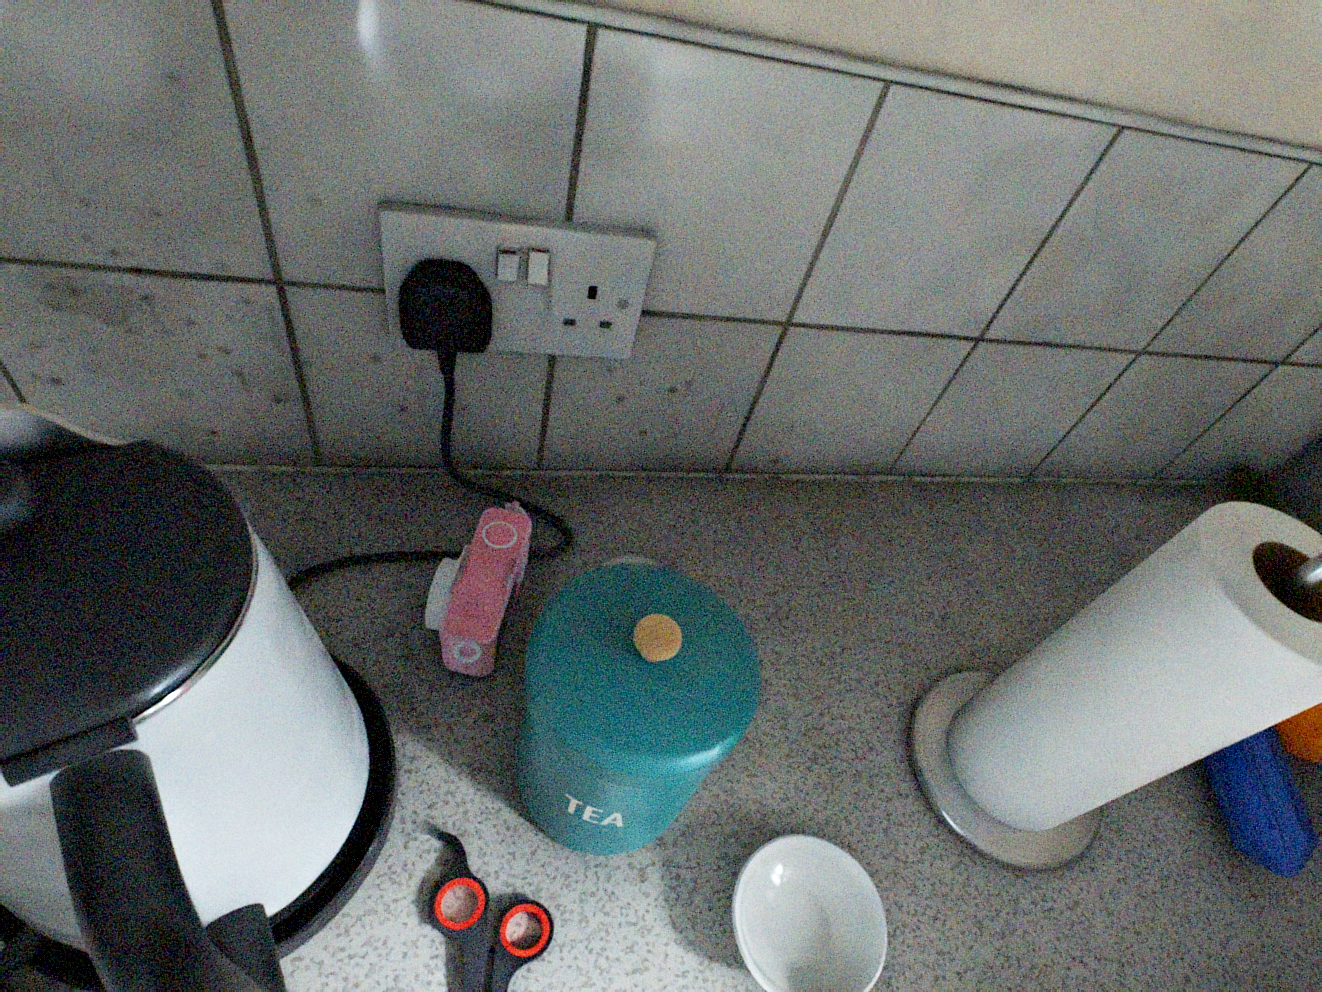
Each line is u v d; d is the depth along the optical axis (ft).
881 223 1.478
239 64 1.064
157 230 1.230
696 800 1.494
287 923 1.166
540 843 1.378
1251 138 1.481
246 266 1.308
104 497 0.775
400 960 1.222
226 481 1.659
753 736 1.605
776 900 1.398
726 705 1.104
